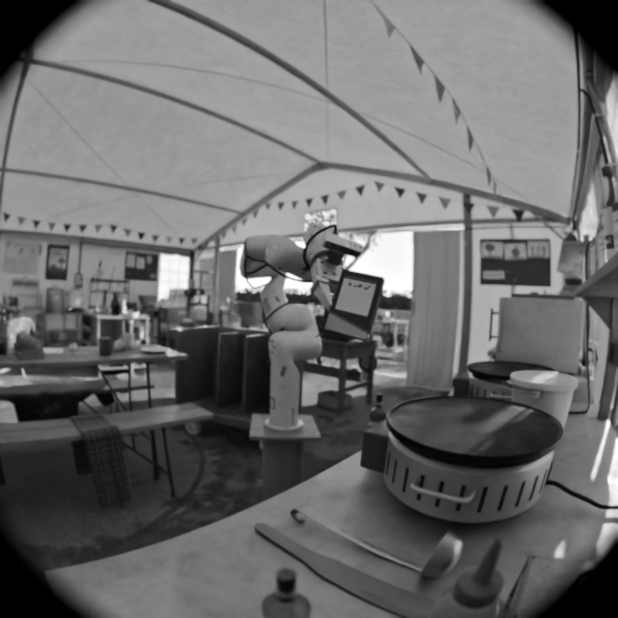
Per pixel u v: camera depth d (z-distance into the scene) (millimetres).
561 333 1184
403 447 519
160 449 2180
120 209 5500
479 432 499
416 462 477
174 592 277
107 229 6035
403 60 1651
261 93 2919
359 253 712
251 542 412
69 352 1604
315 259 751
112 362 1581
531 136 1910
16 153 3068
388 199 4911
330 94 2510
